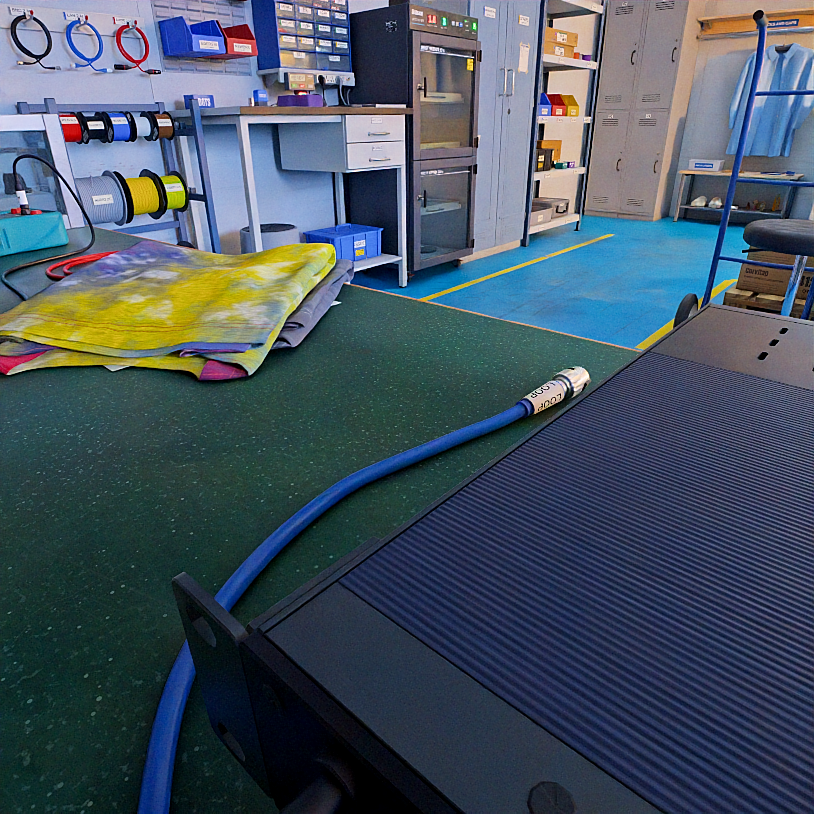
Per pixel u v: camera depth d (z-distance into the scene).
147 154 2.404
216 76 2.529
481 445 0.244
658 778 0.064
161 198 2.236
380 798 0.066
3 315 0.363
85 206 2.040
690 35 4.556
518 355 0.338
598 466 0.122
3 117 0.703
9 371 0.322
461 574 0.094
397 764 0.066
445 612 0.086
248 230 2.550
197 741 0.128
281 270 0.424
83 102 2.165
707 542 0.100
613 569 0.094
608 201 5.309
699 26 4.651
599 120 5.105
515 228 3.977
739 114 4.614
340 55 2.828
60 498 0.213
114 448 0.246
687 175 4.963
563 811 0.061
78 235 0.748
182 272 0.426
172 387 0.303
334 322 0.399
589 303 2.825
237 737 0.102
